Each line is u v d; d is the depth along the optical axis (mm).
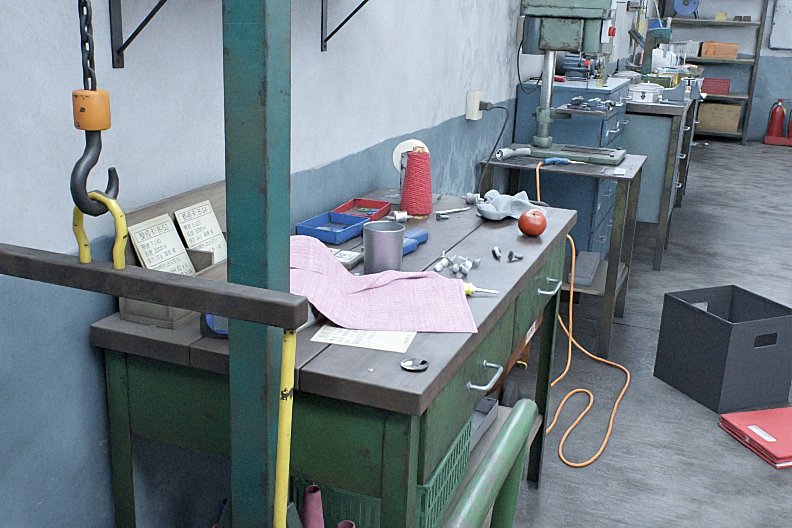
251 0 953
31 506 1271
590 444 2644
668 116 4666
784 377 2969
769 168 7662
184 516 1681
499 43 3383
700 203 6113
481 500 688
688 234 5232
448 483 1865
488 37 3221
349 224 1932
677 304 3017
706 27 9258
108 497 1443
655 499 2359
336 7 1981
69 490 1347
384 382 1152
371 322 1358
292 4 1786
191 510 1703
